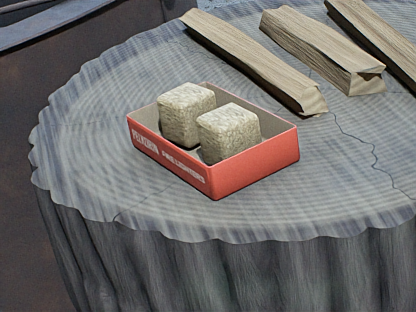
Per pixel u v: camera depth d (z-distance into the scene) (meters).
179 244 0.499
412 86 0.598
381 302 0.507
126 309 0.558
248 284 0.502
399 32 0.638
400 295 0.500
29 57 0.946
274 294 0.505
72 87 0.709
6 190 0.990
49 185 0.575
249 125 0.531
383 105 0.593
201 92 0.572
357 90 0.612
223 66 0.694
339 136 0.566
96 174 0.574
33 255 1.038
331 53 0.641
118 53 0.757
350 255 0.479
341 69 0.622
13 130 0.966
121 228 0.524
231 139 0.527
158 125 0.606
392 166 0.523
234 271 0.500
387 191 0.500
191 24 0.747
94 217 0.532
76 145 0.616
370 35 0.662
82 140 0.621
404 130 0.559
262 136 0.576
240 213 0.506
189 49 0.738
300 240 0.478
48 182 0.578
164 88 0.676
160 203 0.530
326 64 0.643
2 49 0.919
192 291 0.516
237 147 0.531
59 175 0.581
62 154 0.607
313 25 0.688
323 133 0.573
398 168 0.520
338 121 0.584
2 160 0.973
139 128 0.575
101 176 0.571
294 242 0.479
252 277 0.499
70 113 0.665
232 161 0.516
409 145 0.541
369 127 0.570
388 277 0.493
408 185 0.502
